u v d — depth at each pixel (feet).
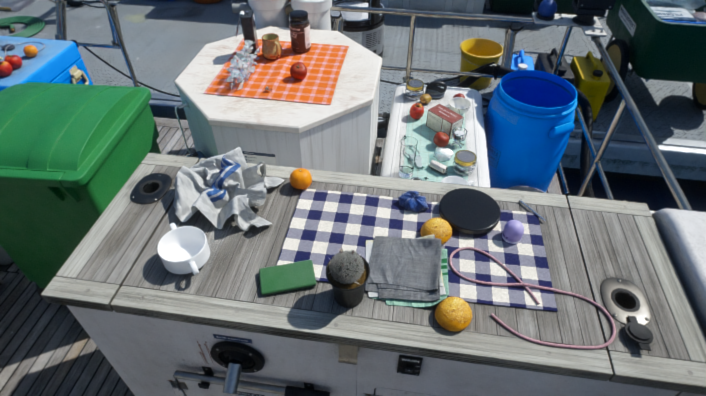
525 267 3.413
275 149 5.235
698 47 8.311
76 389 5.448
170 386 4.250
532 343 2.983
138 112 5.319
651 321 3.106
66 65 7.732
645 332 2.975
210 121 5.071
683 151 8.885
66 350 5.806
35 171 4.440
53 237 5.156
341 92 5.465
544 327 3.068
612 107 9.968
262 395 4.077
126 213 3.810
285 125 4.975
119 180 5.110
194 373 3.842
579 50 11.921
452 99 6.816
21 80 6.916
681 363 2.889
